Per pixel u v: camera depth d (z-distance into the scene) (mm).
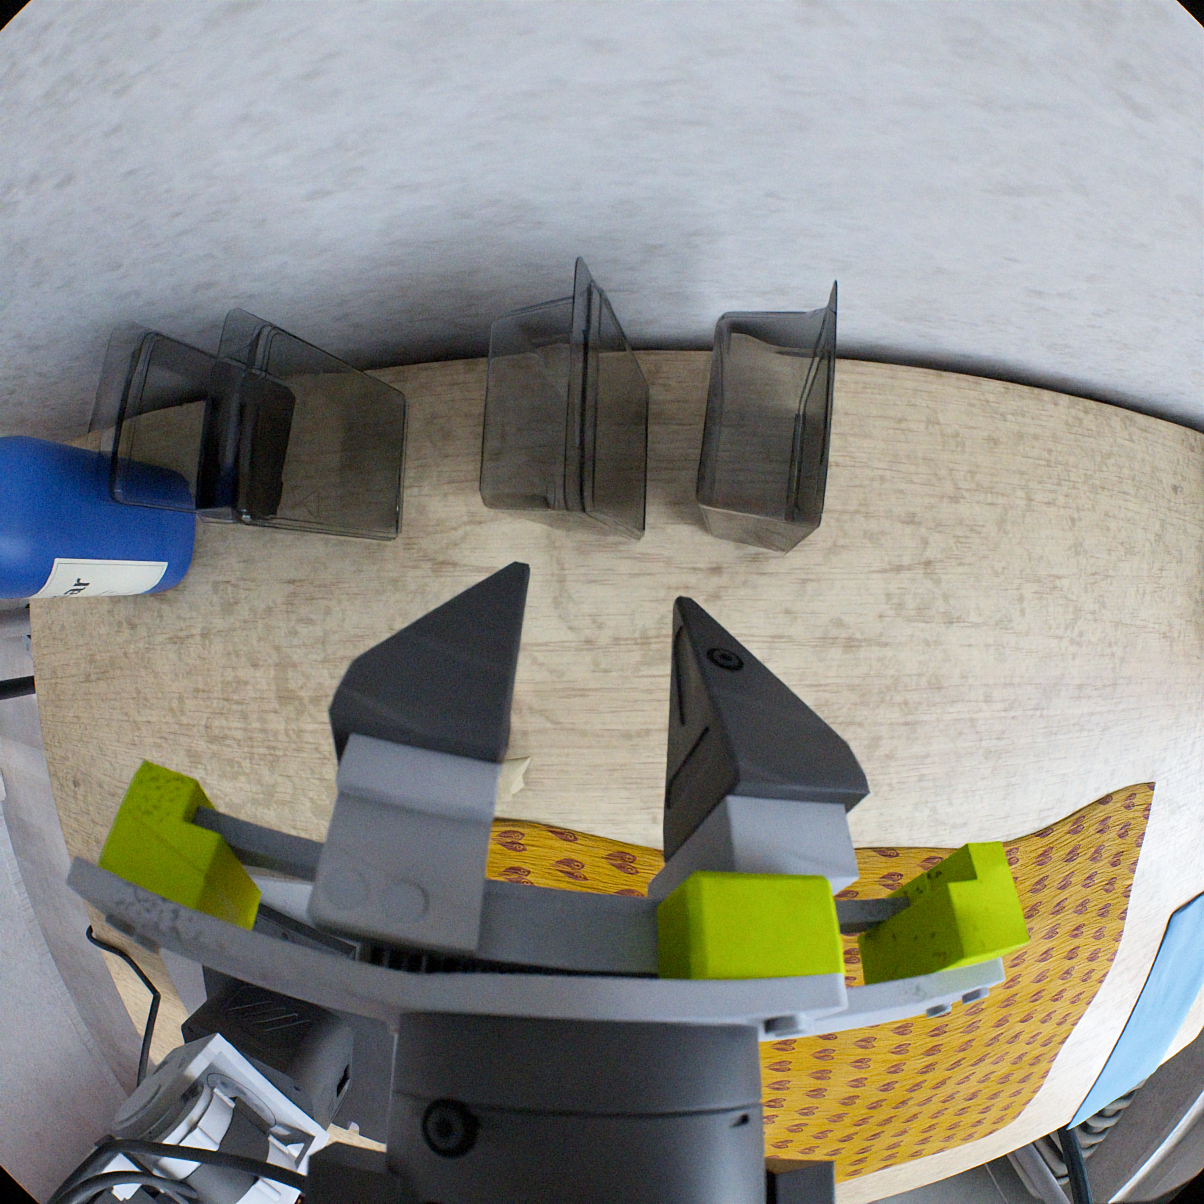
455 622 103
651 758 244
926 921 83
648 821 245
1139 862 232
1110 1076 231
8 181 60
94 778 261
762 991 58
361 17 66
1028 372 248
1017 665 235
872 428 236
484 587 118
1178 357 171
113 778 260
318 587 249
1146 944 232
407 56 82
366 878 67
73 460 163
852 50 77
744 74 92
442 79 92
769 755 91
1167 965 227
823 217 150
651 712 243
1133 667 231
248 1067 172
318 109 93
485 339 258
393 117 103
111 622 256
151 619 255
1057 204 108
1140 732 231
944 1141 241
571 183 141
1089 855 233
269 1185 112
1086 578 232
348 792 74
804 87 93
